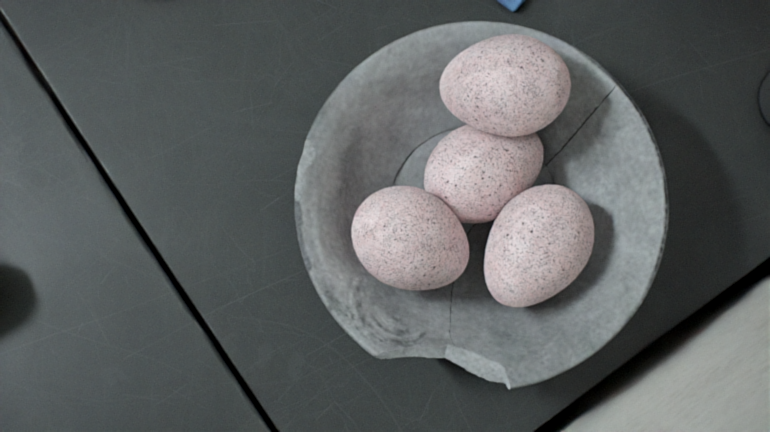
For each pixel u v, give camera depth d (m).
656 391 0.638
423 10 0.801
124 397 0.762
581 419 0.758
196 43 0.799
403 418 0.757
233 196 0.782
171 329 0.768
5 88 0.796
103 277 0.774
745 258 0.771
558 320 0.717
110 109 0.793
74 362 0.766
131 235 0.779
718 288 0.768
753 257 0.771
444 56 0.737
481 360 0.707
